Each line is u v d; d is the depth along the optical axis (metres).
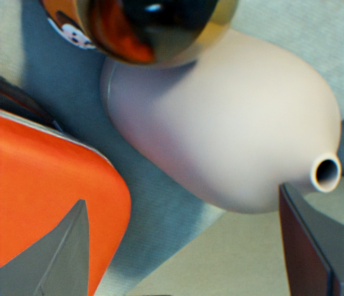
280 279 0.891
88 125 0.467
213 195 0.350
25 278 0.197
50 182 0.388
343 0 0.477
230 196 0.343
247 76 0.327
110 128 0.472
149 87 0.380
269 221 0.992
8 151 0.373
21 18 0.421
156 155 0.385
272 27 0.471
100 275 0.429
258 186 0.330
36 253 0.212
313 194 1.002
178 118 0.350
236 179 0.333
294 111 0.318
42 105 0.430
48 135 0.408
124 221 0.416
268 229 0.979
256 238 0.974
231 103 0.326
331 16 0.480
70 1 0.353
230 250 0.975
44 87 0.445
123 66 0.413
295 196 0.222
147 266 0.536
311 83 0.327
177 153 0.355
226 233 1.009
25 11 0.420
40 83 0.443
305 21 0.476
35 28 0.426
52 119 0.422
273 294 0.875
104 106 0.449
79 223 0.238
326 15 0.478
